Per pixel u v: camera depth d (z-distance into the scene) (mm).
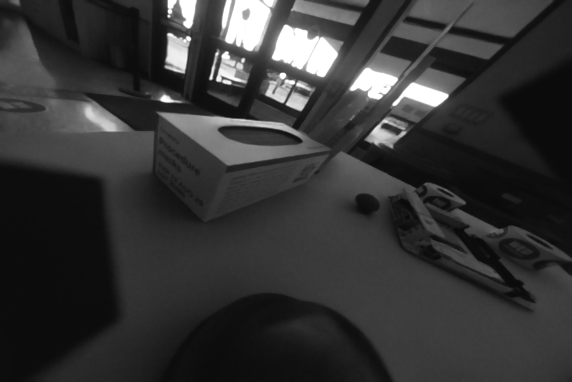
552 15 1017
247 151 149
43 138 187
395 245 241
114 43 3036
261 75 1041
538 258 308
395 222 293
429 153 1525
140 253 126
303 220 219
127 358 85
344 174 413
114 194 159
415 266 218
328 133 292
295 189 277
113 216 142
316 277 158
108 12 2751
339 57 1691
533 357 164
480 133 1329
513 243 329
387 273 191
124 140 233
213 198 143
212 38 2337
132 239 132
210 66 2525
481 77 1232
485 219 1490
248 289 130
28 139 179
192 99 2812
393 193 417
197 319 106
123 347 88
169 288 114
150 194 173
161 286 114
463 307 187
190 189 160
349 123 273
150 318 100
